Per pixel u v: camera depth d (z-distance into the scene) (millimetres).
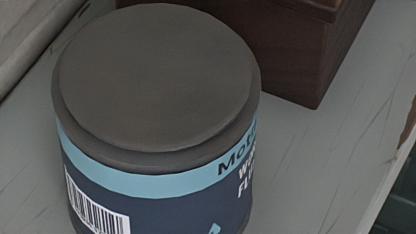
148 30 400
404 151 467
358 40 504
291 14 439
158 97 380
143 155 368
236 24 458
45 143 464
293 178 453
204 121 374
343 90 484
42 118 472
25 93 481
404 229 1294
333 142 466
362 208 444
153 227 396
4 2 457
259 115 475
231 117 373
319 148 463
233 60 391
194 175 376
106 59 391
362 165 458
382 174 455
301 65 458
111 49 394
